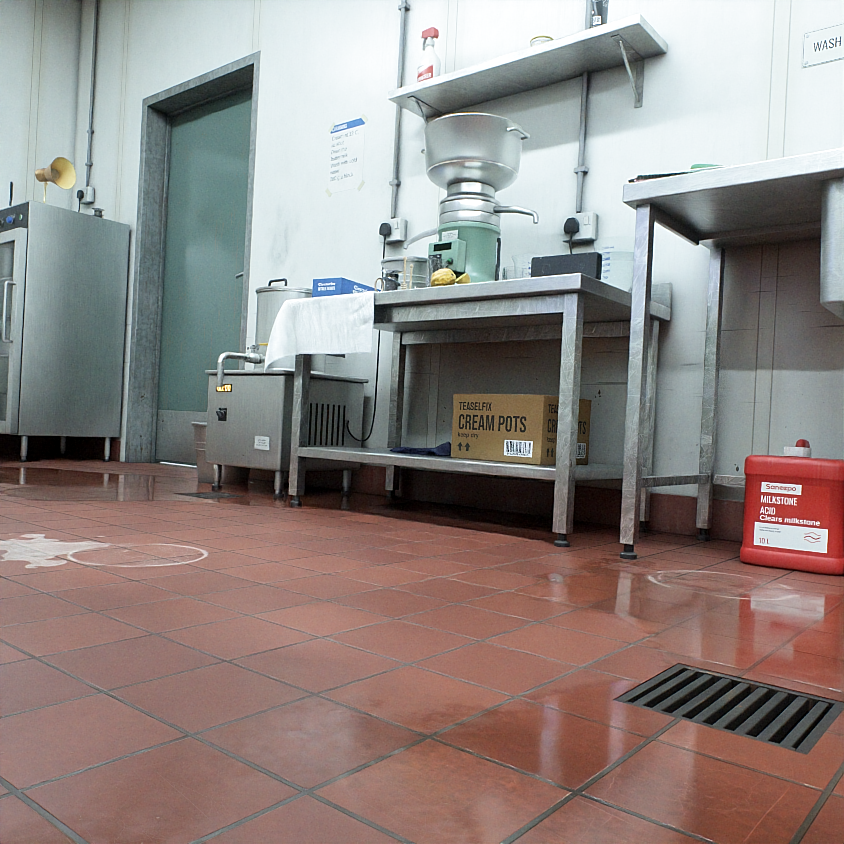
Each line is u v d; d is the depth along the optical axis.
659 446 2.434
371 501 2.907
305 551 1.733
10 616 1.080
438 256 2.411
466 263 2.407
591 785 0.650
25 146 4.664
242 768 0.649
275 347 2.605
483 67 2.638
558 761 0.694
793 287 2.201
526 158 2.777
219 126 4.199
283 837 0.546
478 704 0.828
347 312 2.447
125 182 4.498
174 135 4.469
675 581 1.594
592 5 2.461
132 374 4.386
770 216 2.018
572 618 1.232
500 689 0.879
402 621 1.160
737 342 2.294
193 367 4.281
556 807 0.609
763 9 2.276
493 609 1.267
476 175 2.405
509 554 1.833
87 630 1.031
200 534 1.902
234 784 0.620
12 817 0.554
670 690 0.921
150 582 1.339
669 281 2.430
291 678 0.881
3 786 0.598
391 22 3.212
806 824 0.602
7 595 1.198
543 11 2.751
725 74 2.340
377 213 3.229
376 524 2.255
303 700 0.814
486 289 2.119
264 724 0.745
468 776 0.656
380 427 3.181
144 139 4.383
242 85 4.042
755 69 2.285
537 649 1.047
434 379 3.011
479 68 2.649
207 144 4.263
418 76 2.935
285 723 0.750
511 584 1.479
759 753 0.735
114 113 4.600
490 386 2.844
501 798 0.619
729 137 2.327
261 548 1.743
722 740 0.762
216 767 0.649
